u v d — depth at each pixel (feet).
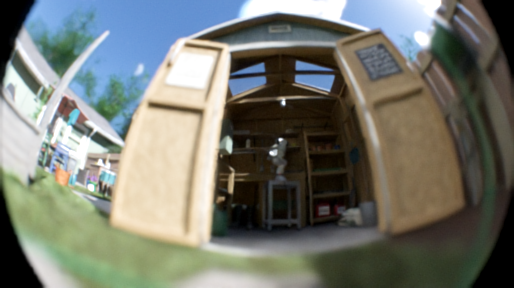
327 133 9.227
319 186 9.438
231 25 6.362
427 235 1.262
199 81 4.365
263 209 7.267
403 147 2.683
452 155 1.651
